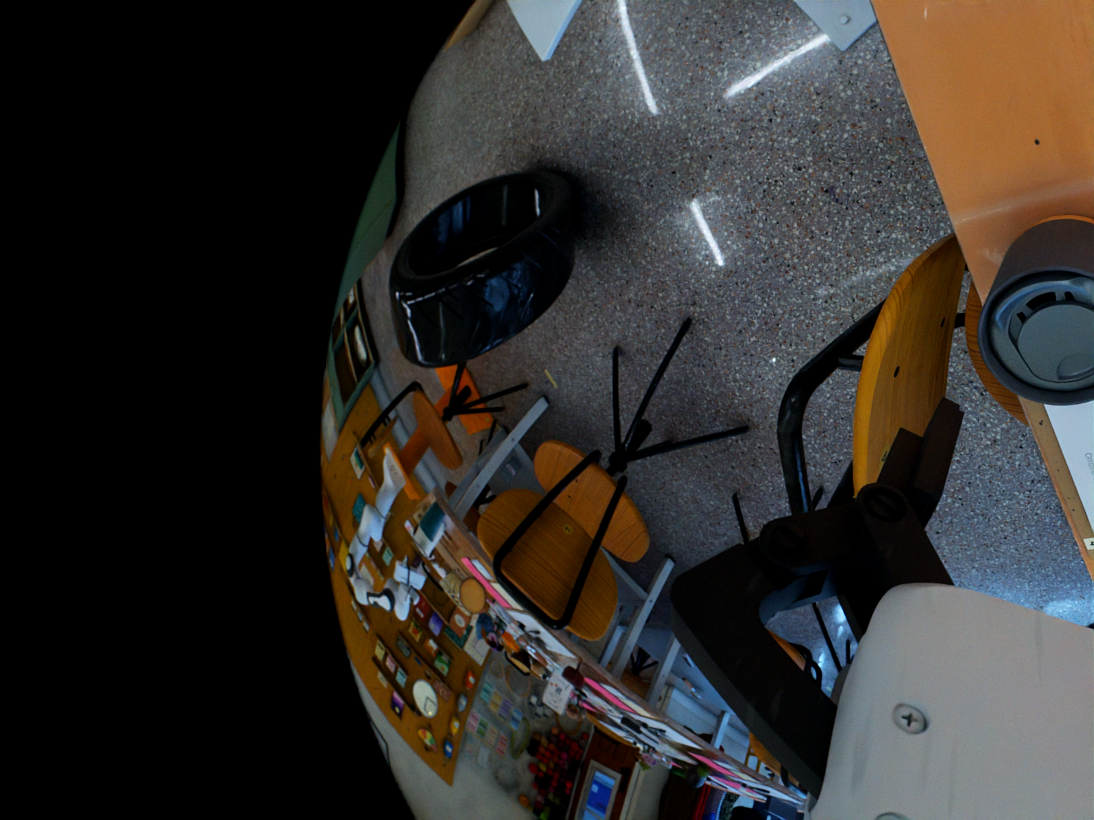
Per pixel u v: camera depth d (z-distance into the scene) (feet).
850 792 0.197
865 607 0.374
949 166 1.047
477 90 1.836
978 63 0.894
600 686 4.415
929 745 0.226
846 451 5.028
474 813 4.420
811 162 3.215
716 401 4.682
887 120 3.045
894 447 0.435
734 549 0.294
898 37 0.847
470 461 5.833
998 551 5.874
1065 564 5.960
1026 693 0.275
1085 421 1.463
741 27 2.447
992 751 0.237
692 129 2.925
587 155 2.873
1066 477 1.611
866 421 1.377
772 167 3.215
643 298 3.892
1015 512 5.447
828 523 0.344
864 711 0.230
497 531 2.096
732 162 3.154
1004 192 1.086
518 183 2.584
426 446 3.780
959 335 4.161
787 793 6.250
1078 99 0.944
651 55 2.425
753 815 10.988
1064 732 0.265
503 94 2.085
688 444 4.311
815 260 3.737
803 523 0.332
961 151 1.024
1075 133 0.994
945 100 0.947
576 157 2.857
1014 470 5.072
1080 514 1.713
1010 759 0.238
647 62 2.457
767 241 3.612
